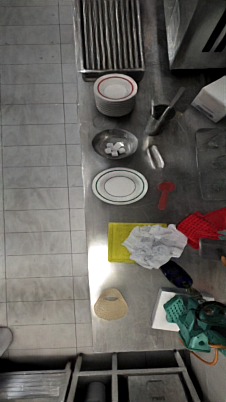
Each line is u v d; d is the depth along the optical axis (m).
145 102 0.386
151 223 0.368
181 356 1.188
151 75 0.390
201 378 0.962
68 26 1.338
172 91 0.388
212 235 0.326
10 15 1.339
